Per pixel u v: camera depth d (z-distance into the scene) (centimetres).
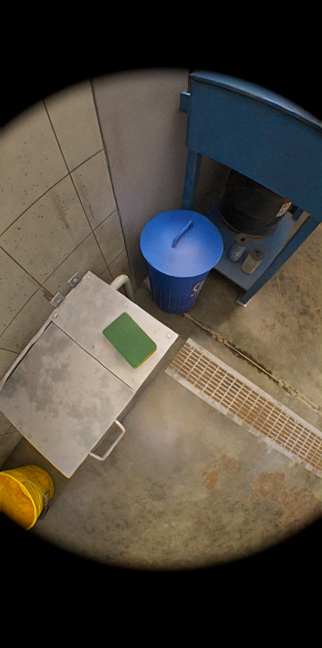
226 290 119.2
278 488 89.6
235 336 112.0
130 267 93.6
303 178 44.7
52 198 40.0
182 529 84.1
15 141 25.2
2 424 71.8
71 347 61.7
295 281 121.9
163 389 104.3
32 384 58.4
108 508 86.8
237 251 99.7
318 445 95.4
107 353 61.6
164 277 75.7
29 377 58.9
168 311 108.9
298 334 112.7
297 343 111.3
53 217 43.5
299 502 86.5
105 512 86.0
